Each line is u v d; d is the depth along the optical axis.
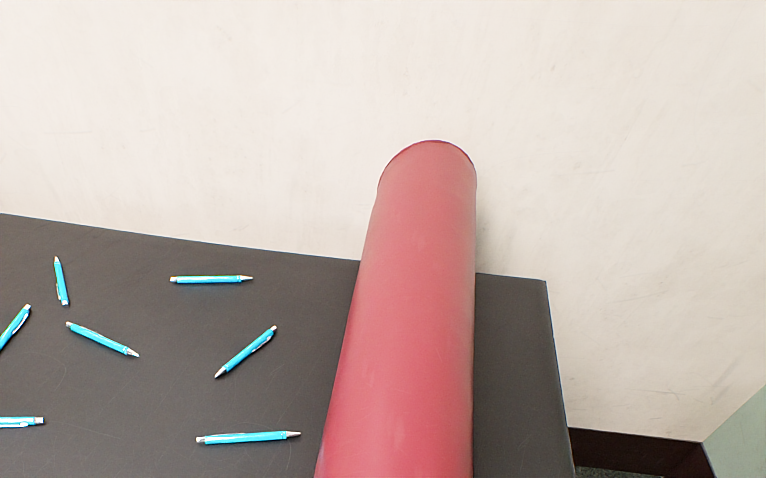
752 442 1.222
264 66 0.880
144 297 0.886
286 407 0.743
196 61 0.891
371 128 0.923
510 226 1.016
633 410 1.325
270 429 0.719
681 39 0.789
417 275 0.657
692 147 0.884
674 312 1.107
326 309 0.871
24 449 0.696
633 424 1.361
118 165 1.046
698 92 0.831
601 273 1.063
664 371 1.222
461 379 0.582
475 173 0.886
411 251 0.690
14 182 1.113
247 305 0.876
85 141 1.022
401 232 0.726
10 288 0.895
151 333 0.832
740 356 1.166
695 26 0.777
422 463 0.489
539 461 0.689
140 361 0.795
